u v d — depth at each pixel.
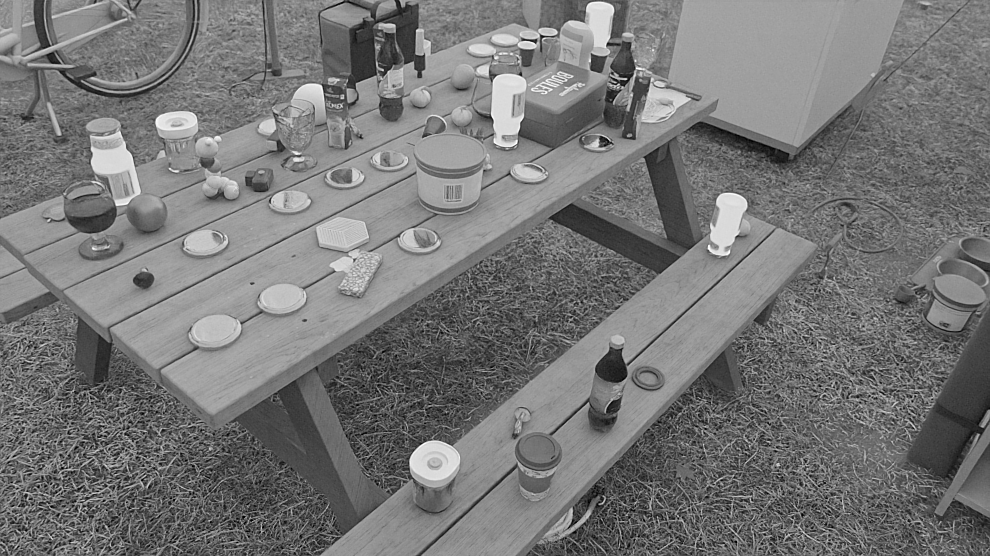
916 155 3.607
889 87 4.198
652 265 2.297
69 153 3.199
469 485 1.524
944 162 3.581
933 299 2.640
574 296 2.679
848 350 2.561
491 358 2.439
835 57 3.191
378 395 2.293
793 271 2.125
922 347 2.596
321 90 1.930
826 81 3.238
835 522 2.044
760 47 3.233
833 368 2.494
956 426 2.086
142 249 1.537
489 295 2.654
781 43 3.174
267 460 2.092
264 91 3.735
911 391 2.422
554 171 1.857
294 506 1.986
